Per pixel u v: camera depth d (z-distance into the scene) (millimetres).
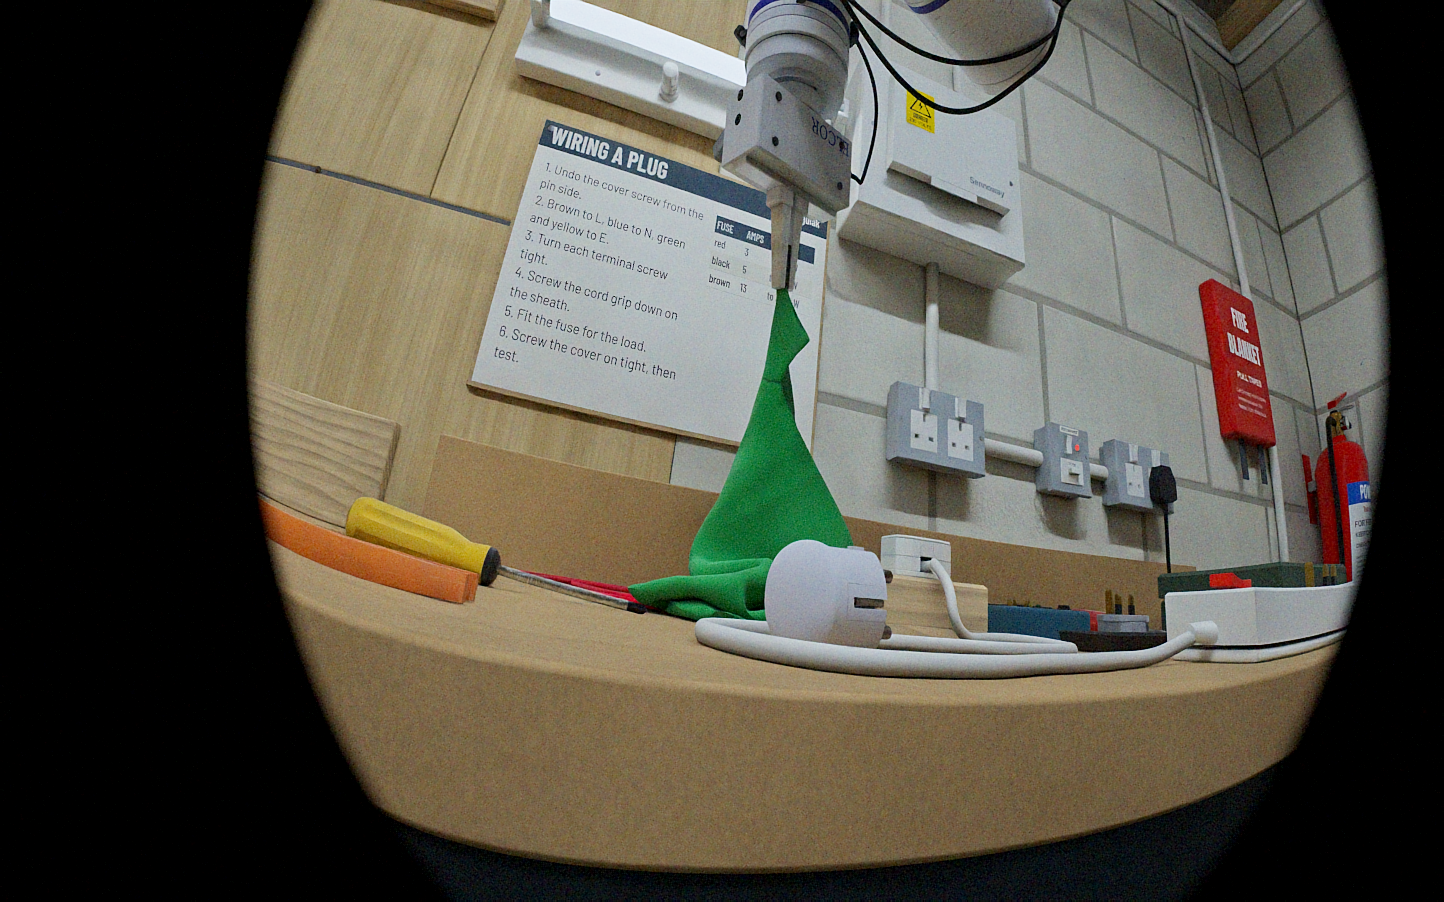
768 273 713
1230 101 1452
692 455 620
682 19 785
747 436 396
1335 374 1143
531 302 593
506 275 590
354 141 564
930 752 132
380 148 575
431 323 552
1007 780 137
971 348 812
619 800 106
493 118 638
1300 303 1267
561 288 610
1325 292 1196
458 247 584
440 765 95
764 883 143
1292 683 192
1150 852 189
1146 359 960
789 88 437
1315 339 1213
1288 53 1349
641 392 612
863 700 130
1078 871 177
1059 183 1004
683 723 115
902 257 803
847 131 803
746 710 120
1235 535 934
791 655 162
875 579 202
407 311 545
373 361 519
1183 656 285
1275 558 969
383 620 101
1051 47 467
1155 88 1267
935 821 128
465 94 633
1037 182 978
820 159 447
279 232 504
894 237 762
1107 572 769
